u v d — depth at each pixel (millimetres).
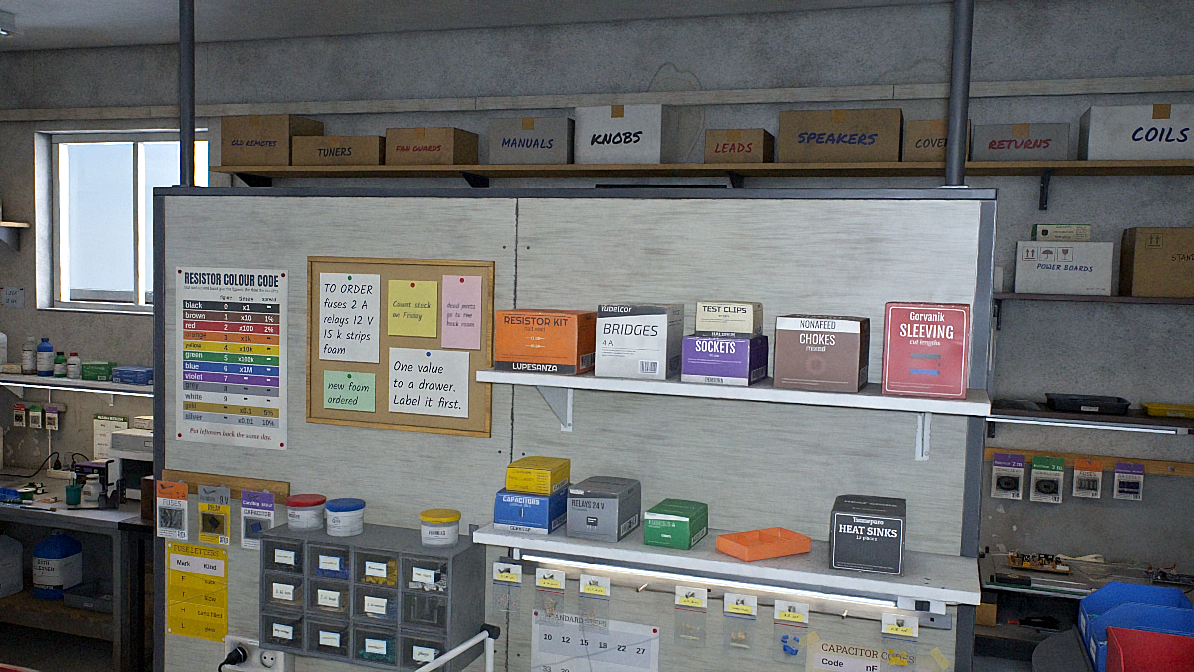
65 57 4877
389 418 2191
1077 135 3500
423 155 4023
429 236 2145
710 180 3915
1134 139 3197
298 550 2250
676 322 1879
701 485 1986
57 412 5019
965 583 1673
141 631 4104
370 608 2054
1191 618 1521
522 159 3852
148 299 7703
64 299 5121
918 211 1829
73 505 4370
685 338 1787
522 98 4111
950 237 1814
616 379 1800
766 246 1919
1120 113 3205
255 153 4244
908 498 1863
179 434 2375
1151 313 3459
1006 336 3609
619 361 1831
